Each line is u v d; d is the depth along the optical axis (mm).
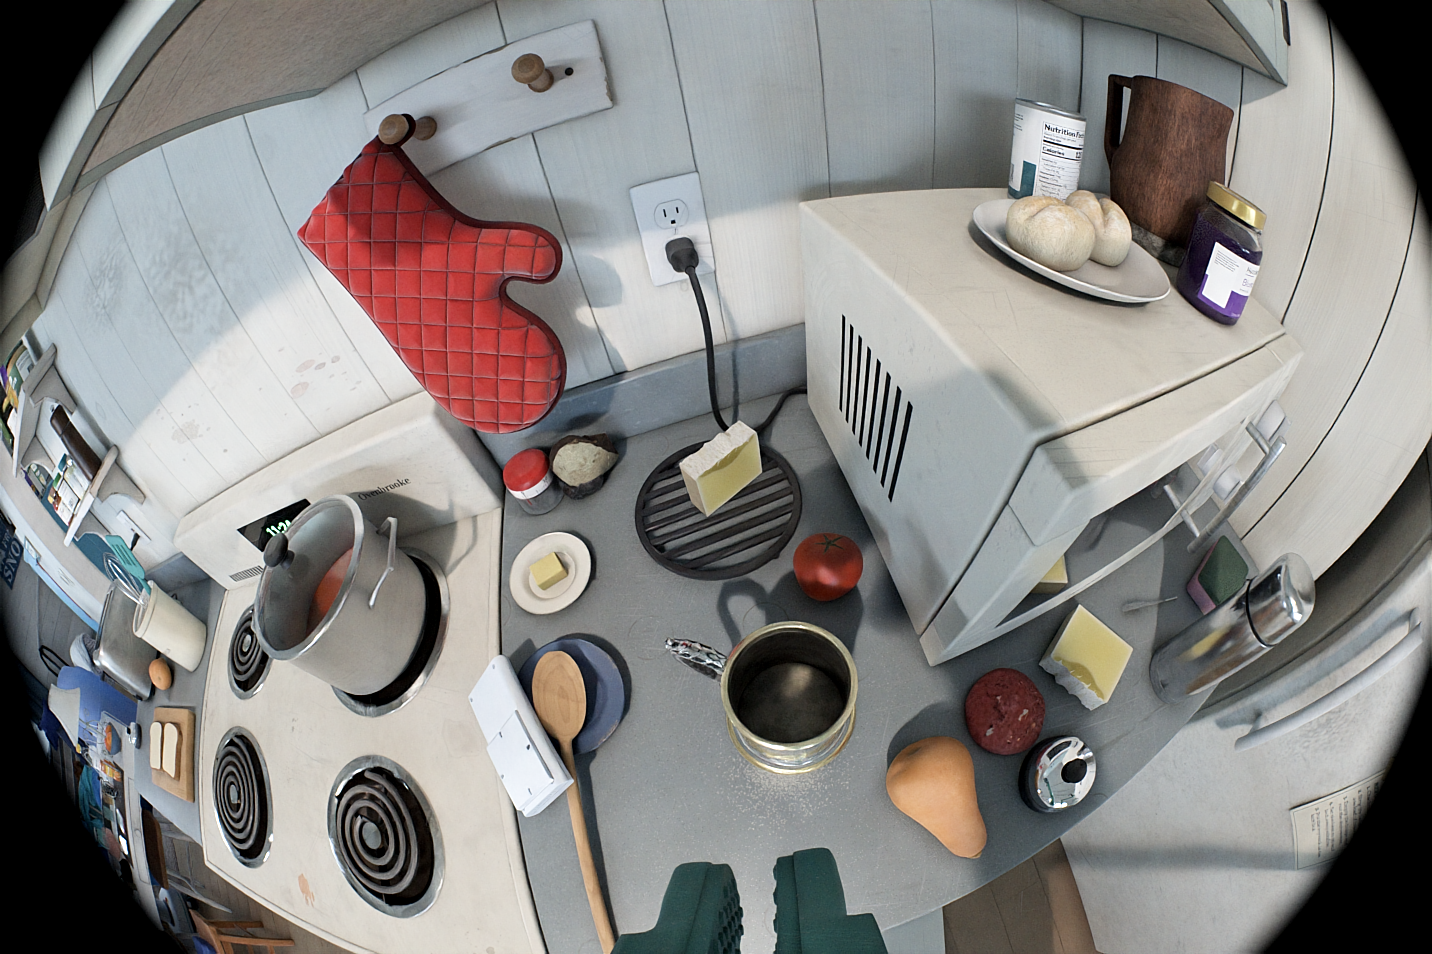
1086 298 229
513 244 301
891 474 343
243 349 331
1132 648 273
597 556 474
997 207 300
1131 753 224
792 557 441
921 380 257
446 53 240
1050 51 318
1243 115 137
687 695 362
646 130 353
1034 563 193
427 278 292
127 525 339
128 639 267
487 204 357
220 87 70
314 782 283
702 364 538
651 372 529
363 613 332
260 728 317
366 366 423
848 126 386
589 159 358
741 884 240
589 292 457
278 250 288
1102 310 219
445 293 304
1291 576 120
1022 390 183
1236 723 236
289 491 416
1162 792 348
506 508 538
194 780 204
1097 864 457
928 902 199
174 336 261
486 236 294
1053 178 299
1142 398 170
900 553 359
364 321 387
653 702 360
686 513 475
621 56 295
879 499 384
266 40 69
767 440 551
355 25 127
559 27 247
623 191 390
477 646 416
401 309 299
